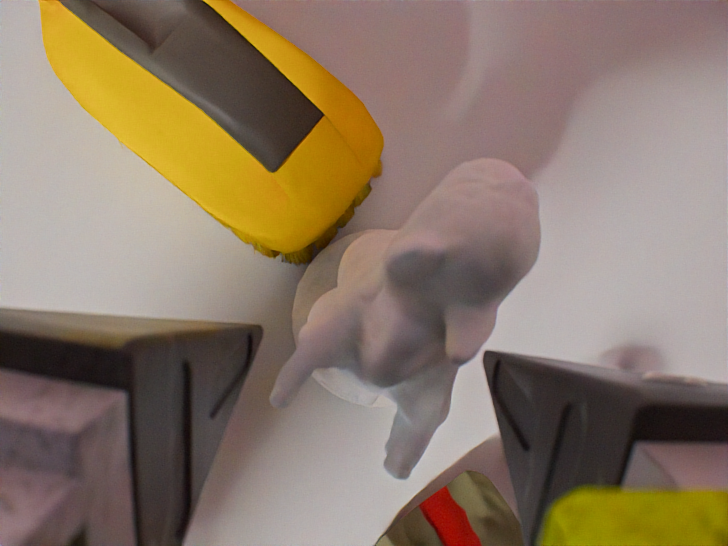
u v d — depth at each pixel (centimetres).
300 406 18.6
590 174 19.7
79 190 19.2
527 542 6.3
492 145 19.7
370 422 18.6
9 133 19.3
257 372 18.7
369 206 19.4
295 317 17.7
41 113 19.4
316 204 14.6
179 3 11.8
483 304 7.4
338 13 20.1
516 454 7.3
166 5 11.8
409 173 19.5
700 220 19.6
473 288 7.0
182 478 6.0
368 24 20.1
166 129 15.4
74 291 18.8
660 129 20.0
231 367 8.0
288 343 18.8
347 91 16.0
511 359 8.3
